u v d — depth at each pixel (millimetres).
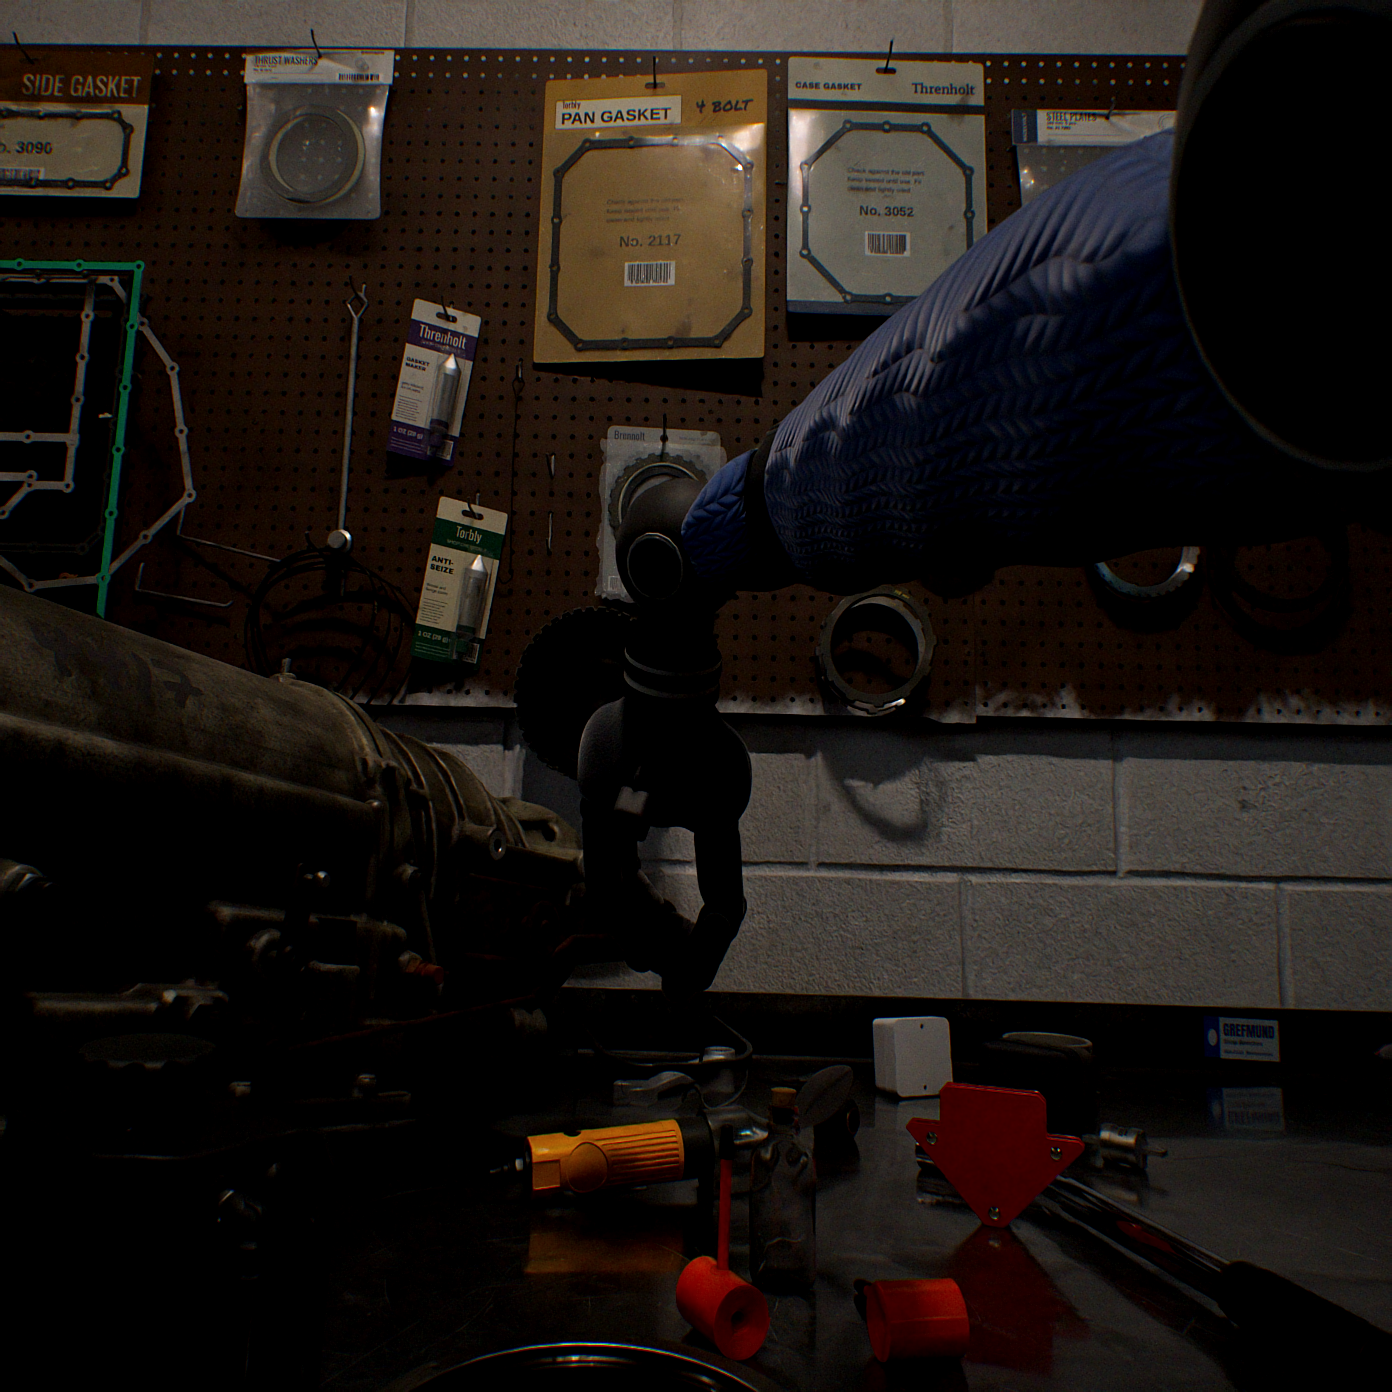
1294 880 1365
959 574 363
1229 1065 1316
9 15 1584
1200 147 141
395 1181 787
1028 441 238
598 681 1384
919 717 1370
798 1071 1248
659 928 705
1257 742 1388
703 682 611
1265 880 1366
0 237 1494
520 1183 791
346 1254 642
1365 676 1369
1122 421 205
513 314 1464
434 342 1431
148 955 672
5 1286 424
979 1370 518
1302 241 129
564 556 1410
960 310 262
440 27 1569
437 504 1424
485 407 1444
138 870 668
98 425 1430
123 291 1391
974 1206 734
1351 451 135
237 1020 648
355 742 886
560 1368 484
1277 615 1383
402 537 1418
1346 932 1350
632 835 589
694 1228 706
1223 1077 1286
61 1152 412
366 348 1460
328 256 1482
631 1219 720
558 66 1521
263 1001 722
